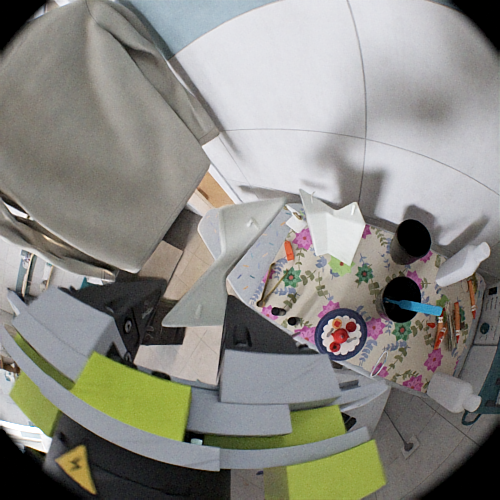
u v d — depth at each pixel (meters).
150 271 1.537
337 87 0.183
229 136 0.447
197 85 0.302
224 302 0.114
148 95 0.240
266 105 0.291
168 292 1.720
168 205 0.399
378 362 0.245
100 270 0.303
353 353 0.254
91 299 0.056
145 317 0.084
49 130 0.130
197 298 0.111
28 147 0.110
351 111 0.208
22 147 0.099
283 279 0.424
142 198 0.350
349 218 0.228
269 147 0.412
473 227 0.169
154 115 0.275
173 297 1.664
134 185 0.318
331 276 0.379
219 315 0.109
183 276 1.723
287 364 0.053
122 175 0.288
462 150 0.109
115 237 0.311
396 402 0.461
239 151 0.494
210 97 0.328
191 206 1.787
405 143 0.188
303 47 0.145
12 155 0.085
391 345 0.254
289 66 0.188
